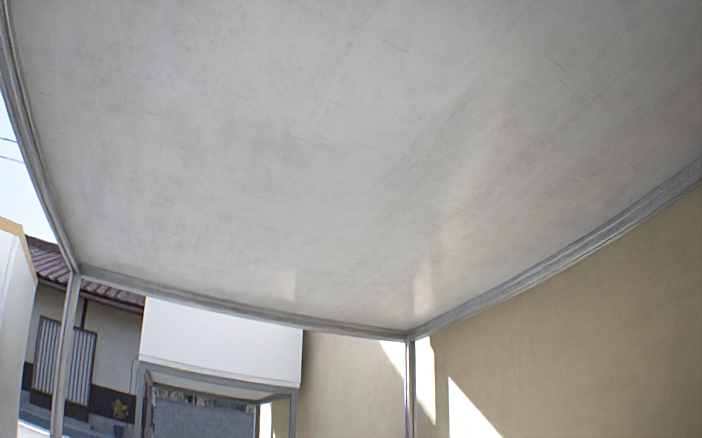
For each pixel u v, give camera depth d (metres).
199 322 2.429
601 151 0.619
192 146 0.654
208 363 2.361
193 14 0.442
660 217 0.743
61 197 0.796
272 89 0.550
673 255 0.693
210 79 0.532
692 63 0.417
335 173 0.713
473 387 1.271
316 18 0.454
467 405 1.276
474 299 1.242
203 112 0.587
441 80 0.526
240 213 0.836
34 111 0.556
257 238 0.928
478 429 1.198
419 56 0.495
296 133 0.627
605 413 0.784
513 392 1.100
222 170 0.711
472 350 1.318
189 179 0.735
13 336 1.115
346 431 2.051
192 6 0.432
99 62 0.489
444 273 1.074
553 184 0.713
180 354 2.308
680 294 0.657
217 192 0.771
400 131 0.617
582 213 0.798
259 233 0.907
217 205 0.811
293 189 0.757
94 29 0.441
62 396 0.956
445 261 1.010
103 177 0.729
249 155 0.674
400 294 1.212
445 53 0.488
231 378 2.392
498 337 1.216
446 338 1.465
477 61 0.494
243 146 0.655
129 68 0.504
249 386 2.429
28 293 1.337
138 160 0.684
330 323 1.436
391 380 1.756
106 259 1.087
